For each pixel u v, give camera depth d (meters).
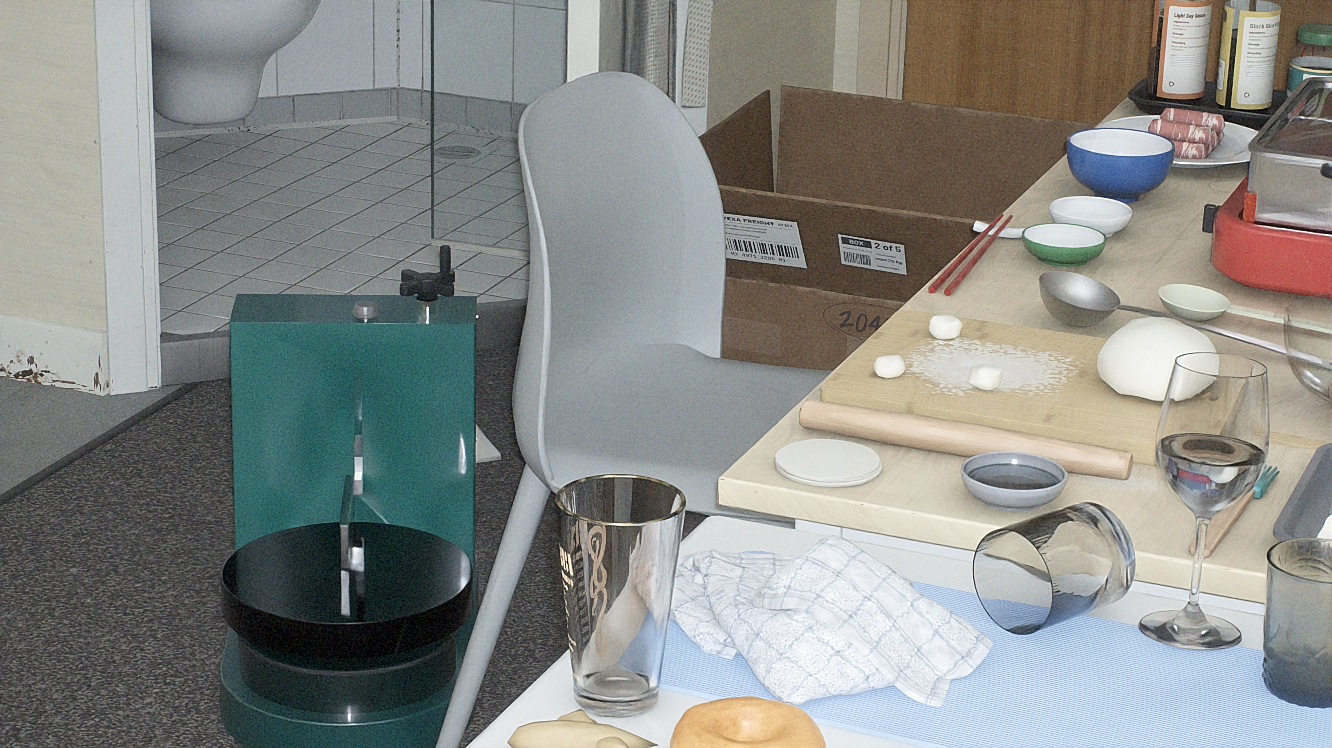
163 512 4.182
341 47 5.842
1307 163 2.809
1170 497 2.382
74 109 4.485
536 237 3.186
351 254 5.087
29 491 4.240
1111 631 2.178
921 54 5.425
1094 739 2.013
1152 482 2.411
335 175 5.553
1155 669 2.119
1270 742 2.017
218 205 5.336
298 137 5.788
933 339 2.667
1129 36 5.266
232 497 4.240
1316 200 2.826
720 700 1.982
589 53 3.952
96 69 4.439
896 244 4.311
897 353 2.629
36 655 3.739
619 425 3.377
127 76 4.452
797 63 5.301
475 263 5.060
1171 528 2.322
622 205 3.457
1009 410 2.502
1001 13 5.343
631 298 3.546
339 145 5.748
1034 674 2.106
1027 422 2.476
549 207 3.294
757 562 2.268
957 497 2.370
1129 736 2.019
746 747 1.917
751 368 3.544
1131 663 2.128
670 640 2.142
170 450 4.403
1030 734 2.018
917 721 2.031
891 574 2.111
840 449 2.438
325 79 5.851
